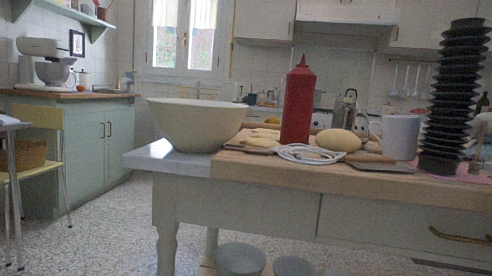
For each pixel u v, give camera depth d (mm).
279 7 2422
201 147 634
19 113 1755
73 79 2205
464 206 480
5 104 1855
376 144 881
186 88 2722
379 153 731
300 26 2523
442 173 531
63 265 1485
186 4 2859
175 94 3037
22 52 1858
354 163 558
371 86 2711
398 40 2314
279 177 524
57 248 1627
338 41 2697
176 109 571
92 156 2206
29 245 1635
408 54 2567
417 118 629
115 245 1703
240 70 2888
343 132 685
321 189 515
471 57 490
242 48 2851
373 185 499
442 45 532
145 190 2621
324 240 600
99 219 2003
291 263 1170
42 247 1625
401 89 2608
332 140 674
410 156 646
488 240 544
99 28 2600
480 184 506
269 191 603
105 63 2885
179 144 632
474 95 501
